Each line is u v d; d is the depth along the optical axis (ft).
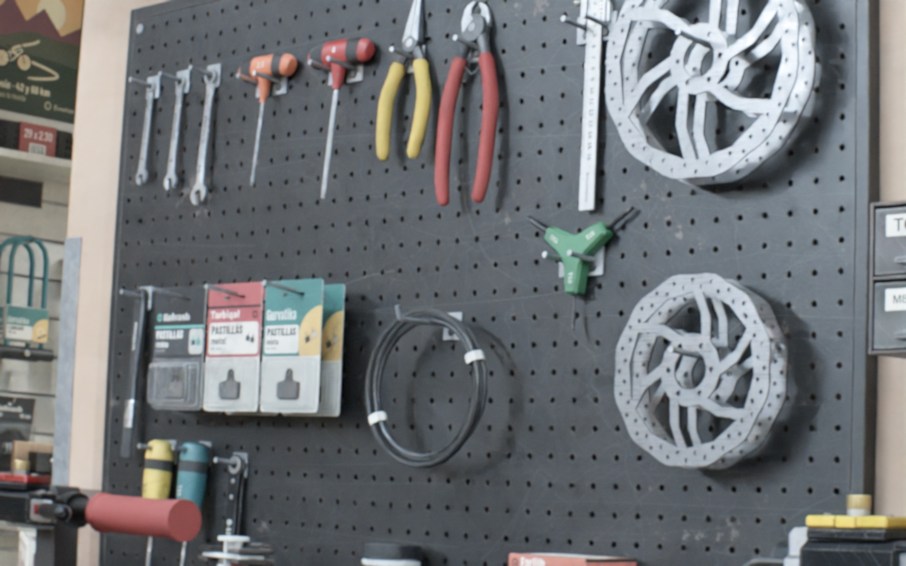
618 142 5.625
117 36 7.489
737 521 5.144
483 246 5.918
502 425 5.756
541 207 5.785
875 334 4.507
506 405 5.757
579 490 5.522
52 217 16.239
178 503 5.024
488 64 5.953
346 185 6.369
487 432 5.791
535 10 5.924
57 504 5.019
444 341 5.966
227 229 6.747
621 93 5.465
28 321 15.410
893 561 3.419
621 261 5.550
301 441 6.331
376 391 5.955
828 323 5.054
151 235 7.037
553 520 5.569
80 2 16.714
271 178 6.628
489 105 5.904
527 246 5.798
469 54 6.083
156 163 7.082
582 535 5.489
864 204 5.037
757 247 5.243
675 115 5.501
